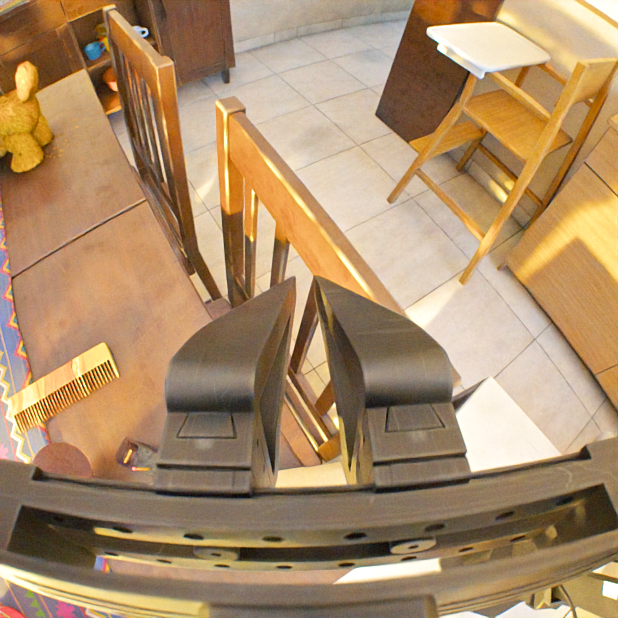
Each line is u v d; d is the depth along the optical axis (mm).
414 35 1349
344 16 2194
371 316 97
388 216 1508
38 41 1039
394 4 2280
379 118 1776
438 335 1295
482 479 65
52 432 392
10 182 563
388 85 1618
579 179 895
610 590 232
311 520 58
